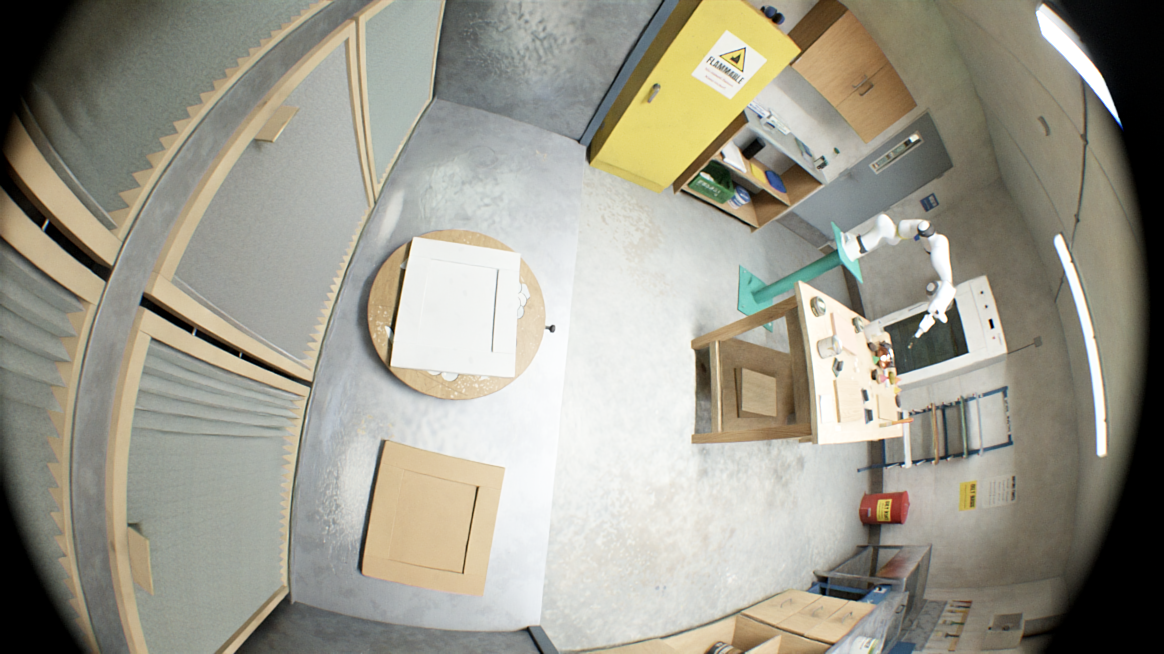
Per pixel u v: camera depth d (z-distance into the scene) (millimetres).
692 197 2660
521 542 637
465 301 721
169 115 115
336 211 554
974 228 1785
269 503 404
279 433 460
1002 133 851
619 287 2040
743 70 1402
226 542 255
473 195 880
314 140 384
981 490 1264
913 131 1606
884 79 1192
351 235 668
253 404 388
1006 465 1076
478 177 905
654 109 1778
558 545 1416
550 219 945
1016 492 853
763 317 1568
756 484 1951
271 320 406
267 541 375
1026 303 1156
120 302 106
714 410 1775
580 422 1671
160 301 163
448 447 655
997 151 1130
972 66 732
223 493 276
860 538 2259
